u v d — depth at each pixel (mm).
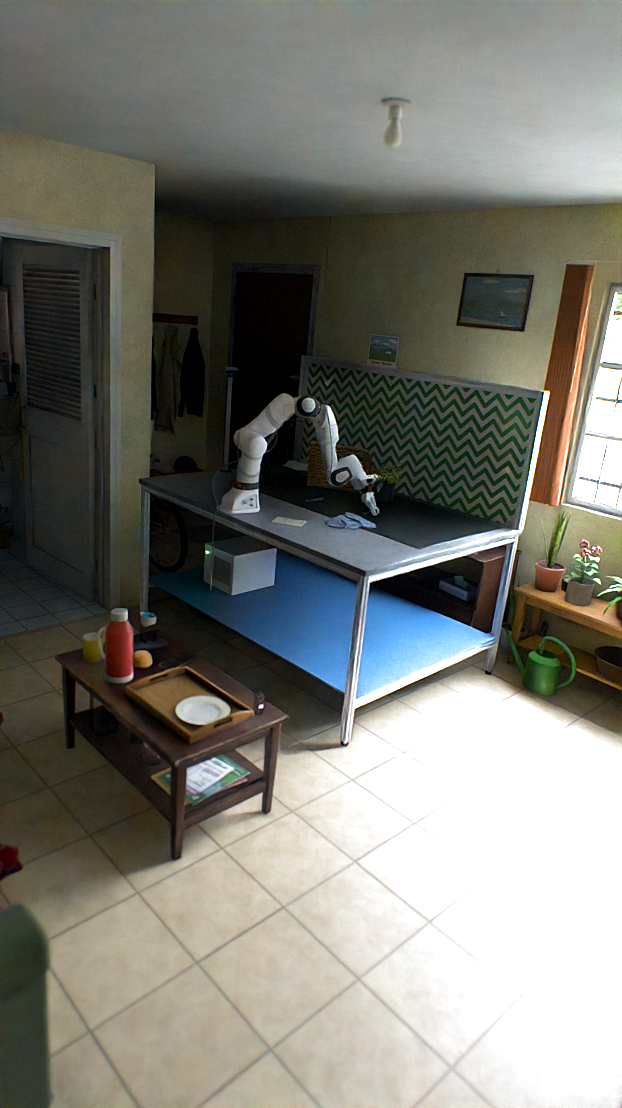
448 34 1708
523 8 1535
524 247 3980
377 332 4837
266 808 2689
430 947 2186
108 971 2013
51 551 4628
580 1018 2002
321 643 3609
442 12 1591
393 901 2347
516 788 2987
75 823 2561
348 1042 1877
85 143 3335
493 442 3742
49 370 4225
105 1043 1818
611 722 3573
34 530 4741
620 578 3873
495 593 4186
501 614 3833
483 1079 1815
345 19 1676
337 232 4958
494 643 3878
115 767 2667
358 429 4401
